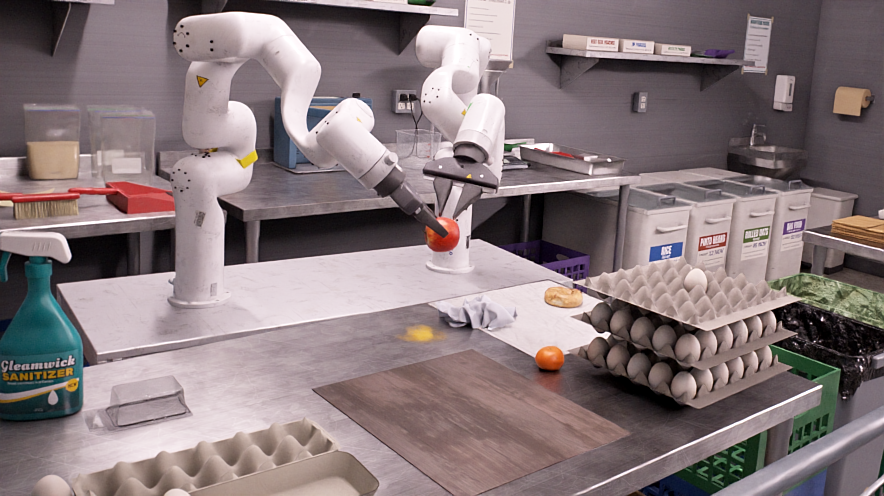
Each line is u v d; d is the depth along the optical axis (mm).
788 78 5783
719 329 1453
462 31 1910
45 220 2266
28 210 2268
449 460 1181
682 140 5249
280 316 1747
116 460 1117
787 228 4794
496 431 1277
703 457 1324
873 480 2293
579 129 4611
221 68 1703
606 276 1548
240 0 3232
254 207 2606
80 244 2993
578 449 1242
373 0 3396
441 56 1903
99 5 2905
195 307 1751
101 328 1609
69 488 981
